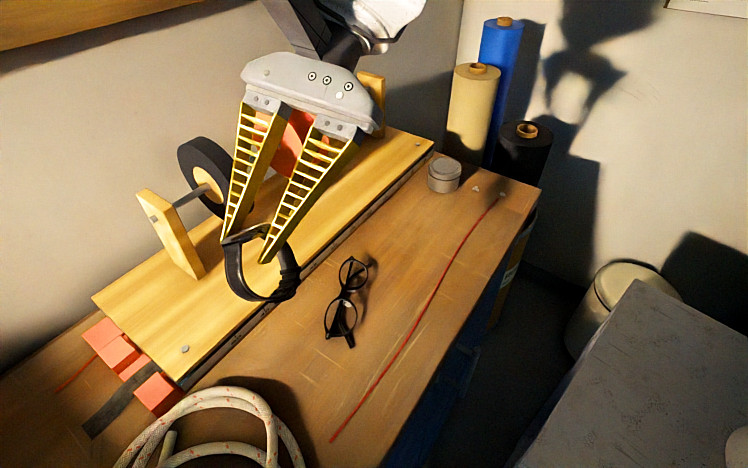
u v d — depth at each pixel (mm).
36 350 521
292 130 560
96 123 476
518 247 1152
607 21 1010
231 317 495
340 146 799
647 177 1168
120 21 441
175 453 411
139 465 384
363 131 299
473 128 944
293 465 402
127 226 561
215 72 584
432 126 1364
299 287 574
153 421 435
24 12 372
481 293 565
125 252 574
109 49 458
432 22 1079
